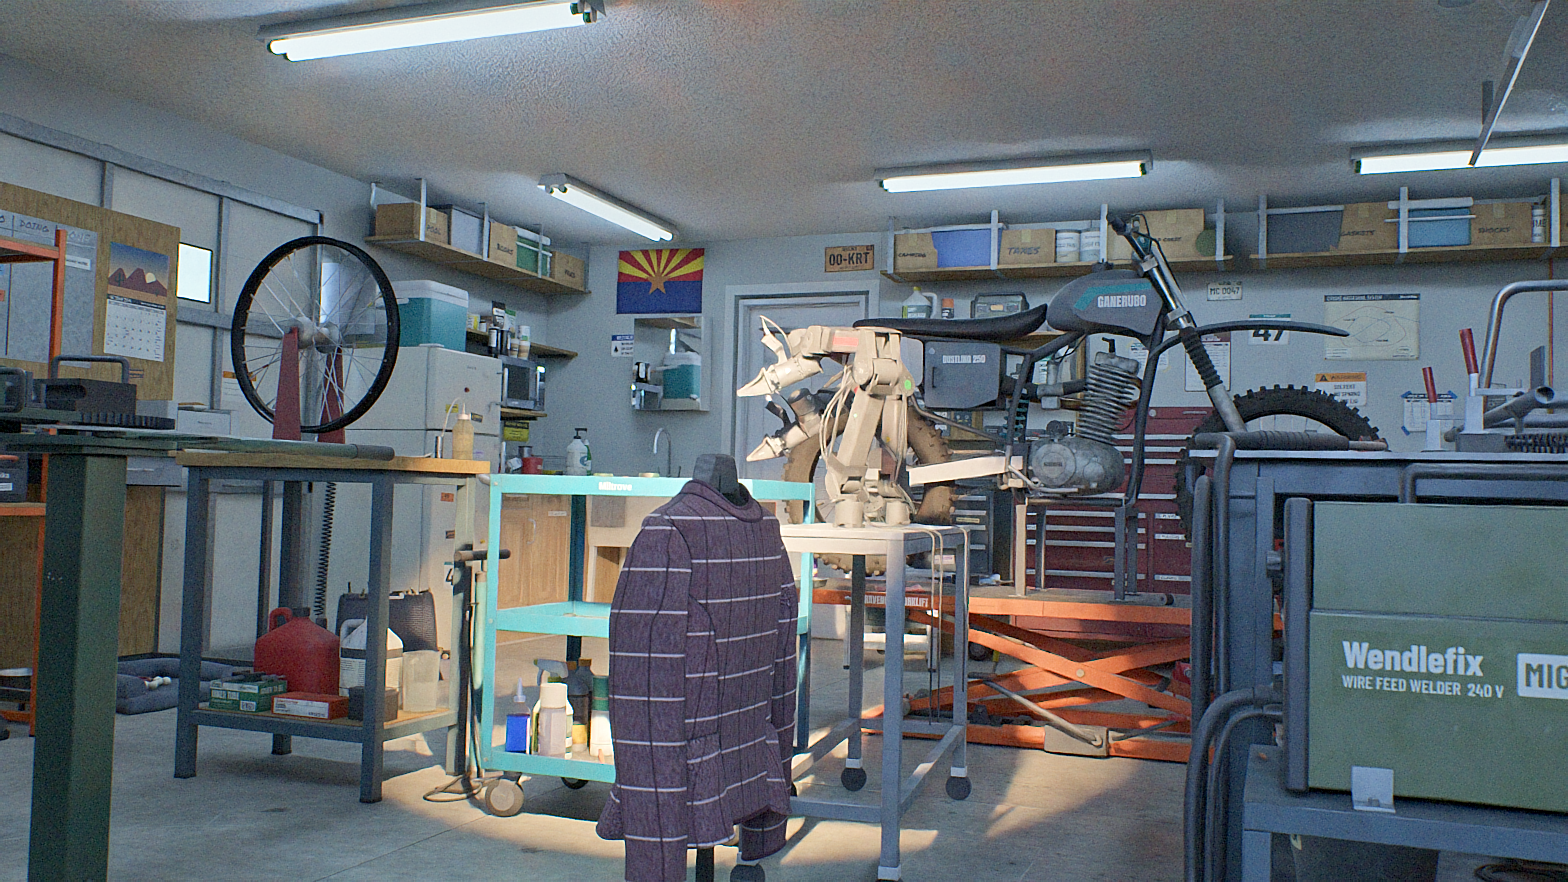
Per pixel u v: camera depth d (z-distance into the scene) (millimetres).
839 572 7531
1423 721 1374
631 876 1906
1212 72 4597
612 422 8009
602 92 4999
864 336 2746
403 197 6872
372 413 6275
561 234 7768
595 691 3379
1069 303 4451
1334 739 1404
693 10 4128
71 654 2198
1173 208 6687
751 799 2128
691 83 4863
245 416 5816
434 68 4766
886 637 2576
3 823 3049
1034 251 6785
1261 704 1638
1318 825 1365
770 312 7756
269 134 5723
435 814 3238
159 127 5379
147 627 5152
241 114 5423
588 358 8093
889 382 2760
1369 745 1392
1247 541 1897
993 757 4151
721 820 2010
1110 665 4333
